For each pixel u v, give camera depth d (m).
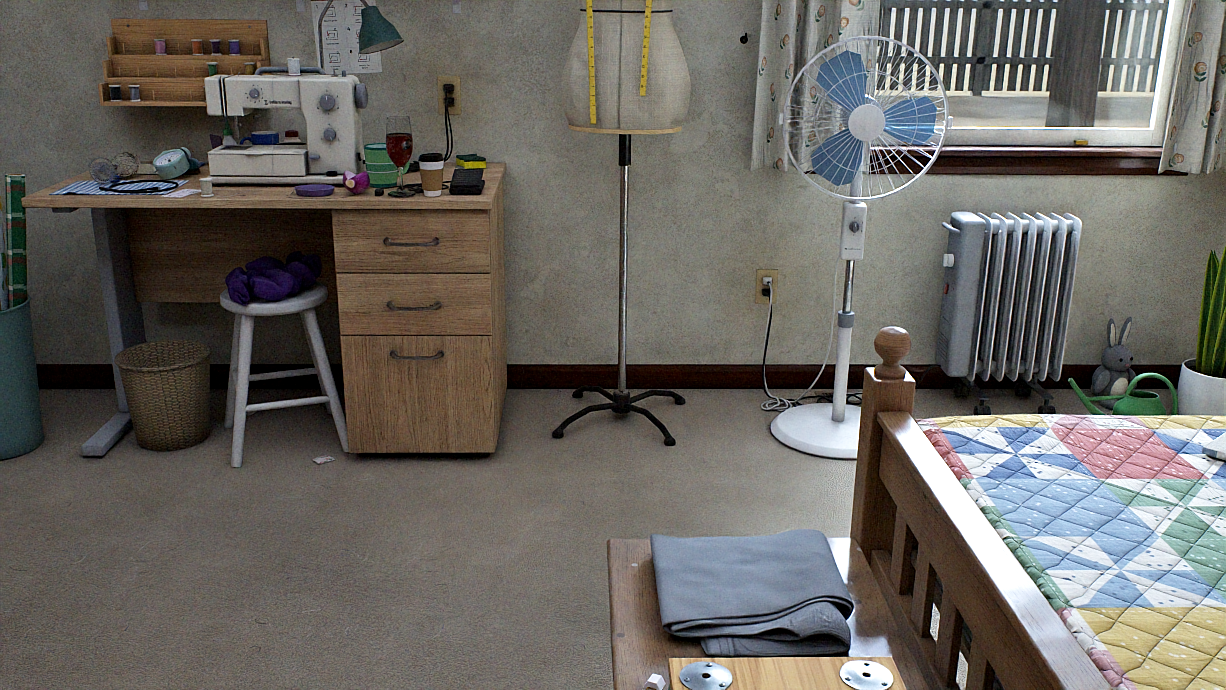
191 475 3.071
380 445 3.141
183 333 3.647
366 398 3.095
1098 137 3.558
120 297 3.306
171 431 3.198
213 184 3.081
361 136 3.131
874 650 1.503
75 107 3.412
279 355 3.679
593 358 3.710
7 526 2.783
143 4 3.320
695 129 3.479
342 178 3.047
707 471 3.126
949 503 1.545
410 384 3.086
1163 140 3.559
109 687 2.167
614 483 3.048
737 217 3.571
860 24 3.243
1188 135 3.416
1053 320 3.459
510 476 3.084
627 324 3.675
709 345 3.705
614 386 3.730
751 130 3.485
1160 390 3.768
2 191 3.487
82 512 2.858
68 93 3.398
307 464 3.146
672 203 3.551
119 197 2.897
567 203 3.543
